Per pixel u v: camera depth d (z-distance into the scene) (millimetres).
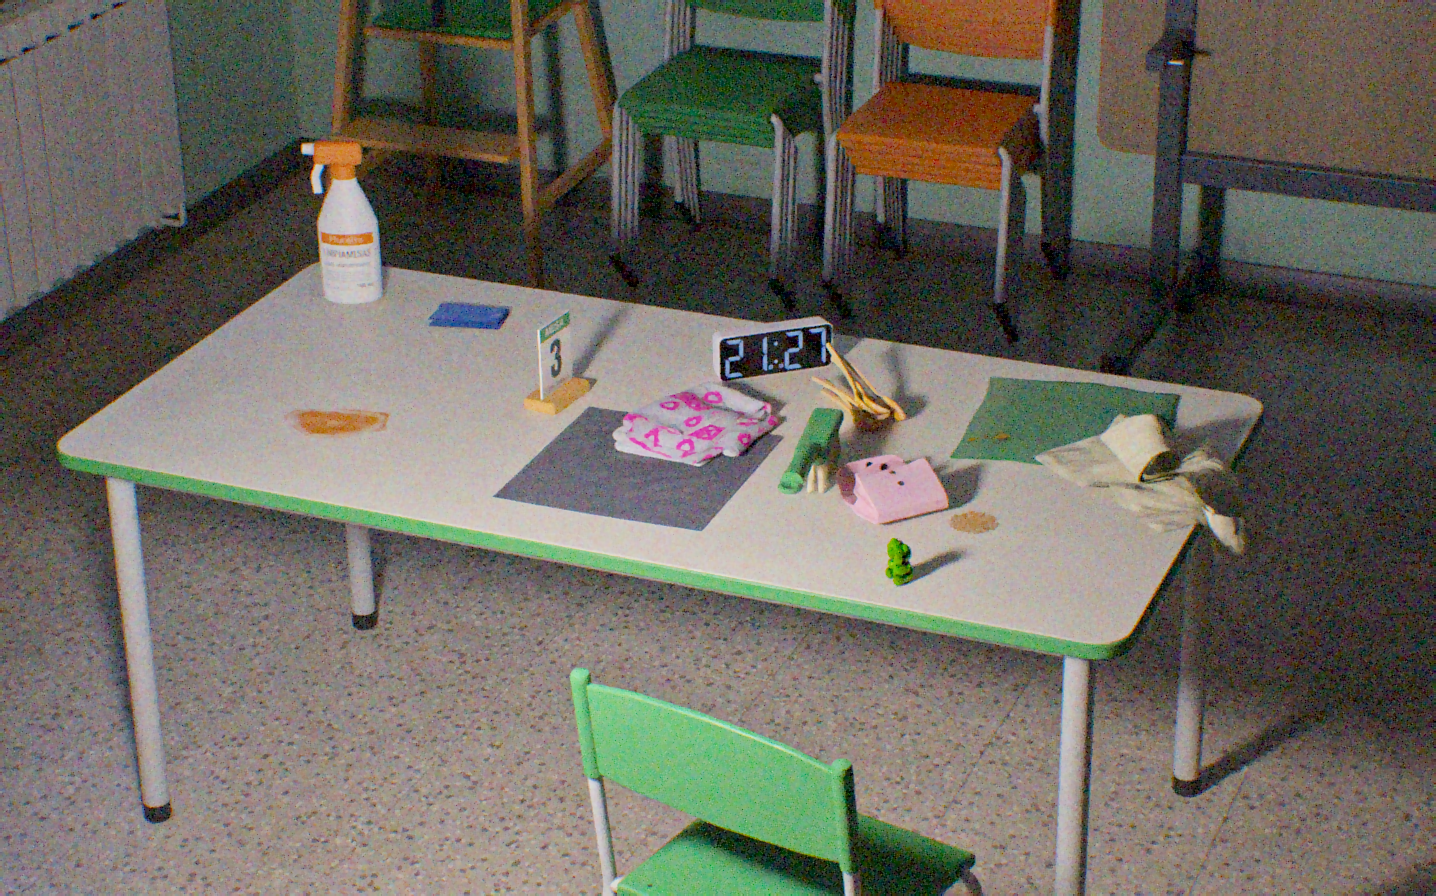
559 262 6498
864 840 3671
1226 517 3881
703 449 4061
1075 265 6353
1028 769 4526
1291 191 5754
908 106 6001
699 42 6520
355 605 4959
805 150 6521
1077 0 6120
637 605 5036
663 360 4392
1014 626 3621
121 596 4278
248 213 6818
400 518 3936
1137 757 4551
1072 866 3789
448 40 6164
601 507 3944
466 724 4684
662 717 3395
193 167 6634
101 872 4320
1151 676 4778
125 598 4274
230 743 4647
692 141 6534
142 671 4325
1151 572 3743
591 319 4542
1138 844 4329
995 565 3769
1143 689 4741
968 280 6352
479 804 4467
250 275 6464
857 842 3305
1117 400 4221
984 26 6042
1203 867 4271
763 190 6605
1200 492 3907
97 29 5980
